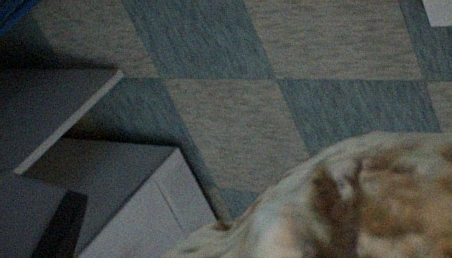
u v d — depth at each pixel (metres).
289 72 1.563
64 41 1.903
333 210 0.062
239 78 1.652
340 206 0.062
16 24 1.967
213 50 1.641
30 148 1.706
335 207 0.062
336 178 0.060
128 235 1.790
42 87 1.937
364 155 0.062
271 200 0.066
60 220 0.066
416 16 1.322
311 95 1.570
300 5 1.441
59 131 1.735
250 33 1.553
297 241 0.058
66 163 2.036
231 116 1.743
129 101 1.914
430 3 0.350
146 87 1.843
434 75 1.378
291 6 1.454
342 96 1.527
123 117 1.970
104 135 2.069
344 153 0.064
